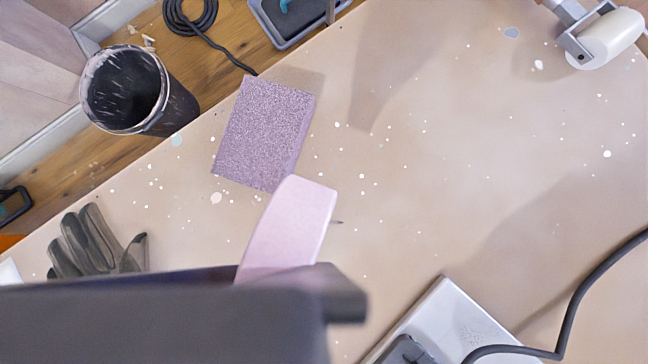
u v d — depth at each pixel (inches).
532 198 9.26
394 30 10.14
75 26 40.94
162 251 10.50
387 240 9.66
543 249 9.12
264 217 3.67
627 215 8.93
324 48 10.38
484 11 9.85
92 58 33.08
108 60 34.09
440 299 8.87
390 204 9.73
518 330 9.04
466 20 9.90
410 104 9.90
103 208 10.87
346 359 9.53
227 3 42.87
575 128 9.27
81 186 43.34
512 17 9.74
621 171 9.04
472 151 9.57
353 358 9.51
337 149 10.06
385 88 10.03
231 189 10.38
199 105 42.19
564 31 9.52
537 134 9.38
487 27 9.80
